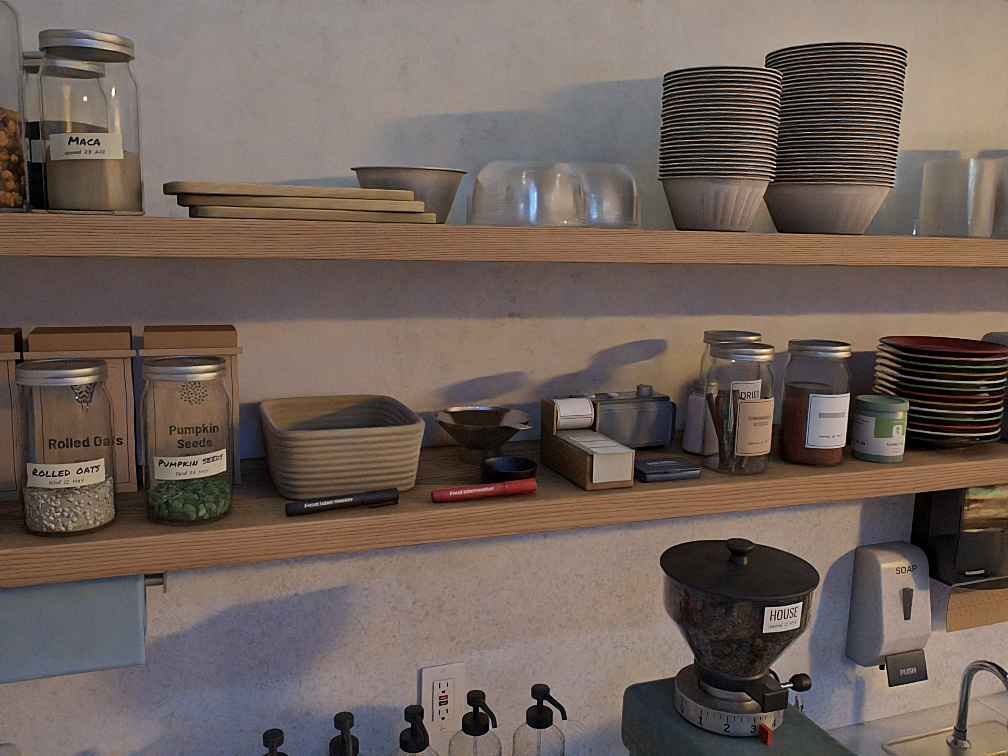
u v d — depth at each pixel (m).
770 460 1.298
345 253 0.944
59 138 0.859
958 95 1.575
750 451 1.204
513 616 1.421
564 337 1.382
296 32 1.170
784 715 1.088
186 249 0.887
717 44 1.390
